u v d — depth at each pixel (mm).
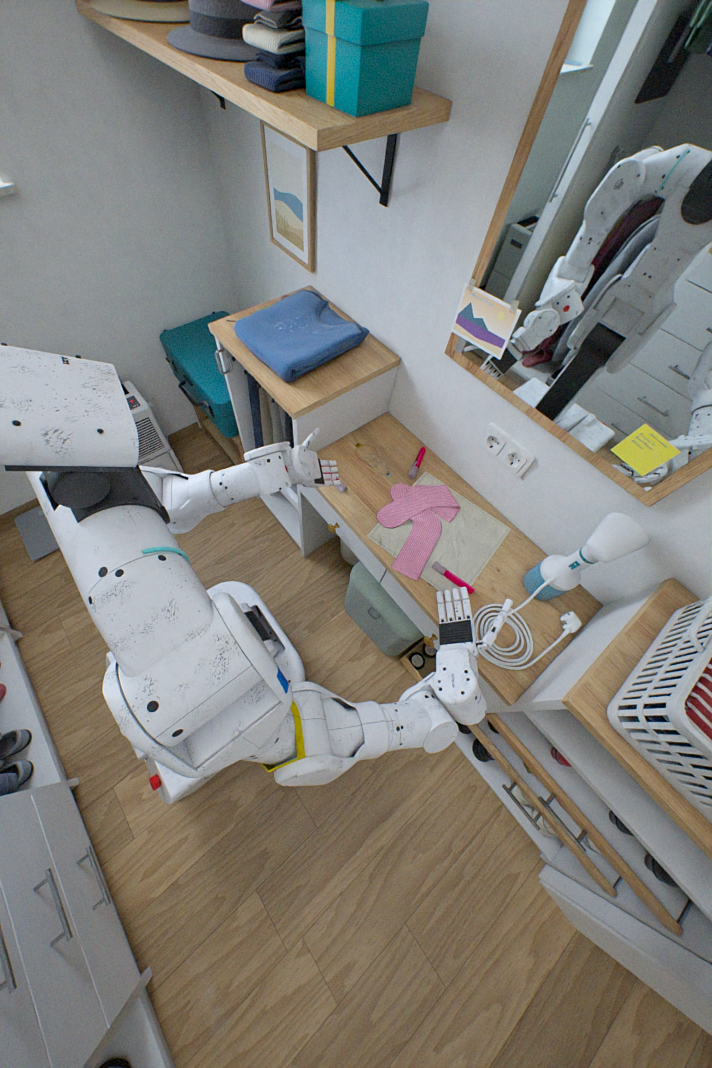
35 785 1253
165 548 359
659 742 554
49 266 1247
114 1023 925
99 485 335
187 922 1183
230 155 1216
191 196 1353
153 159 1218
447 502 1078
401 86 589
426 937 1192
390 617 1267
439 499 1085
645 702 566
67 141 1075
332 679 1551
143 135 1163
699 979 753
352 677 1559
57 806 1153
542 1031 1107
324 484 1010
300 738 501
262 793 1353
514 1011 1124
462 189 708
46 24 918
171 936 1166
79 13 936
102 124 1094
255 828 1304
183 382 1632
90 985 905
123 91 1073
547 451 859
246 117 1066
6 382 276
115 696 315
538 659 881
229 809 1326
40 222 1159
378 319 1071
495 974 1160
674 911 839
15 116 988
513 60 556
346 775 1392
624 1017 1129
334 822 1323
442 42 613
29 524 1802
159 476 783
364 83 550
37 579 1697
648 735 566
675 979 795
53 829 1086
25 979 785
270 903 1213
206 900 1210
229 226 1456
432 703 687
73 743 1400
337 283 1130
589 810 922
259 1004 1106
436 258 826
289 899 1220
